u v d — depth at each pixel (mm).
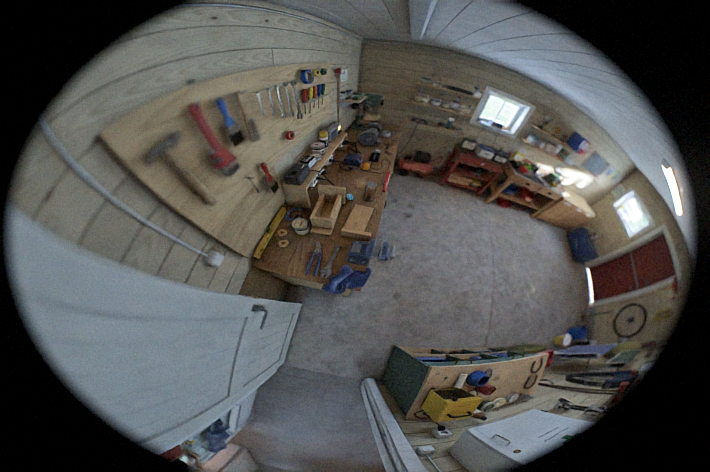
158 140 255
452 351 1361
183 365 277
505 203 2593
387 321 1626
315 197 1283
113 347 102
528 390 482
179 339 300
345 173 1437
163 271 418
